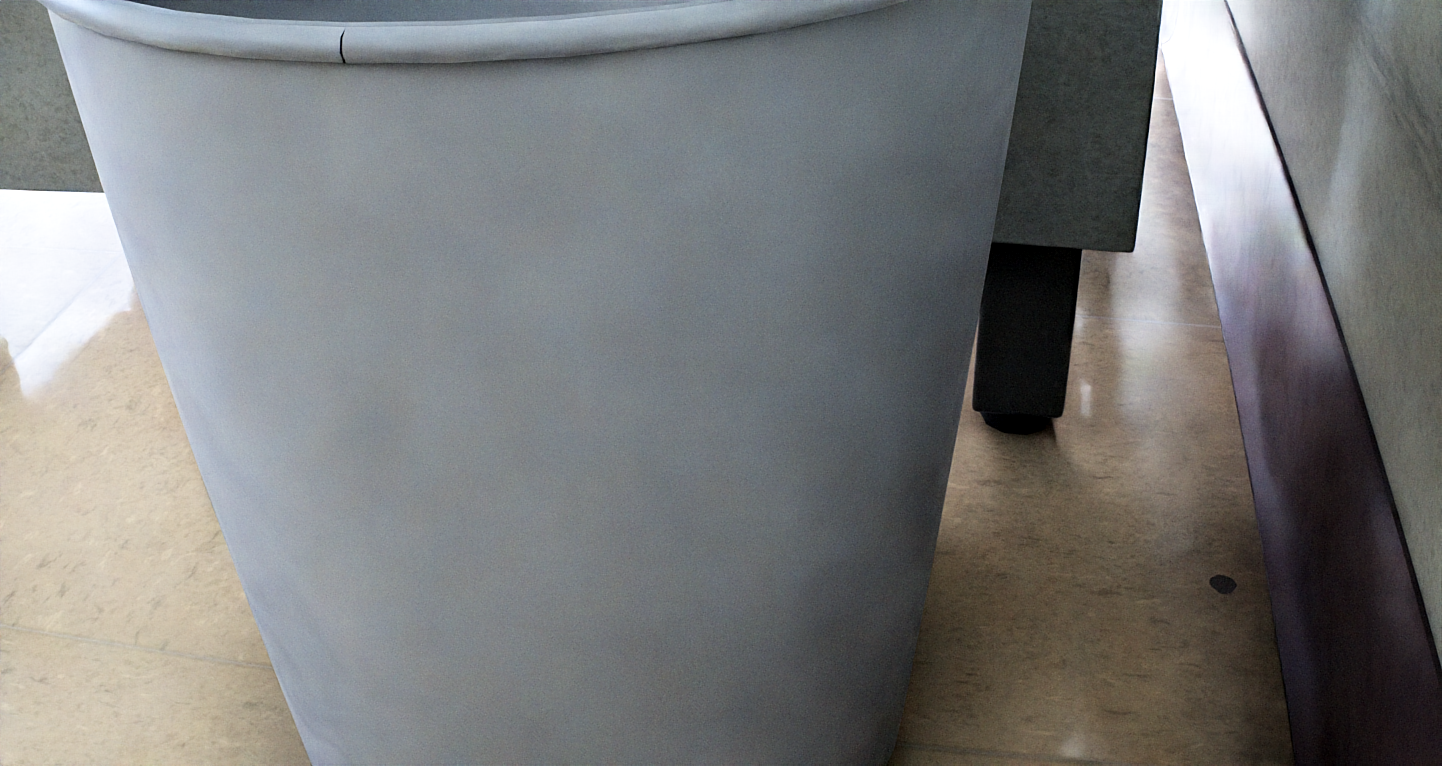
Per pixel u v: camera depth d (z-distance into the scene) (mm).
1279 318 647
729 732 413
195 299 346
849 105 313
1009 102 375
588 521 354
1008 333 643
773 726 421
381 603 380
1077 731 521
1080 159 584
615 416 337
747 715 412
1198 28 956
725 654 393
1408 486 445
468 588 368
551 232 306
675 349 329
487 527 355
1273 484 622
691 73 291
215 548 617
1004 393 659
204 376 366
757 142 306
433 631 381
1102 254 815
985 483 645
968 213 370
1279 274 653
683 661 389
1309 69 628
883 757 493
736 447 353
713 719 407
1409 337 456
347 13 503
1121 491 637
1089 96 570
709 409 343
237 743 523
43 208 900
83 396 717
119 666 556
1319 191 598
